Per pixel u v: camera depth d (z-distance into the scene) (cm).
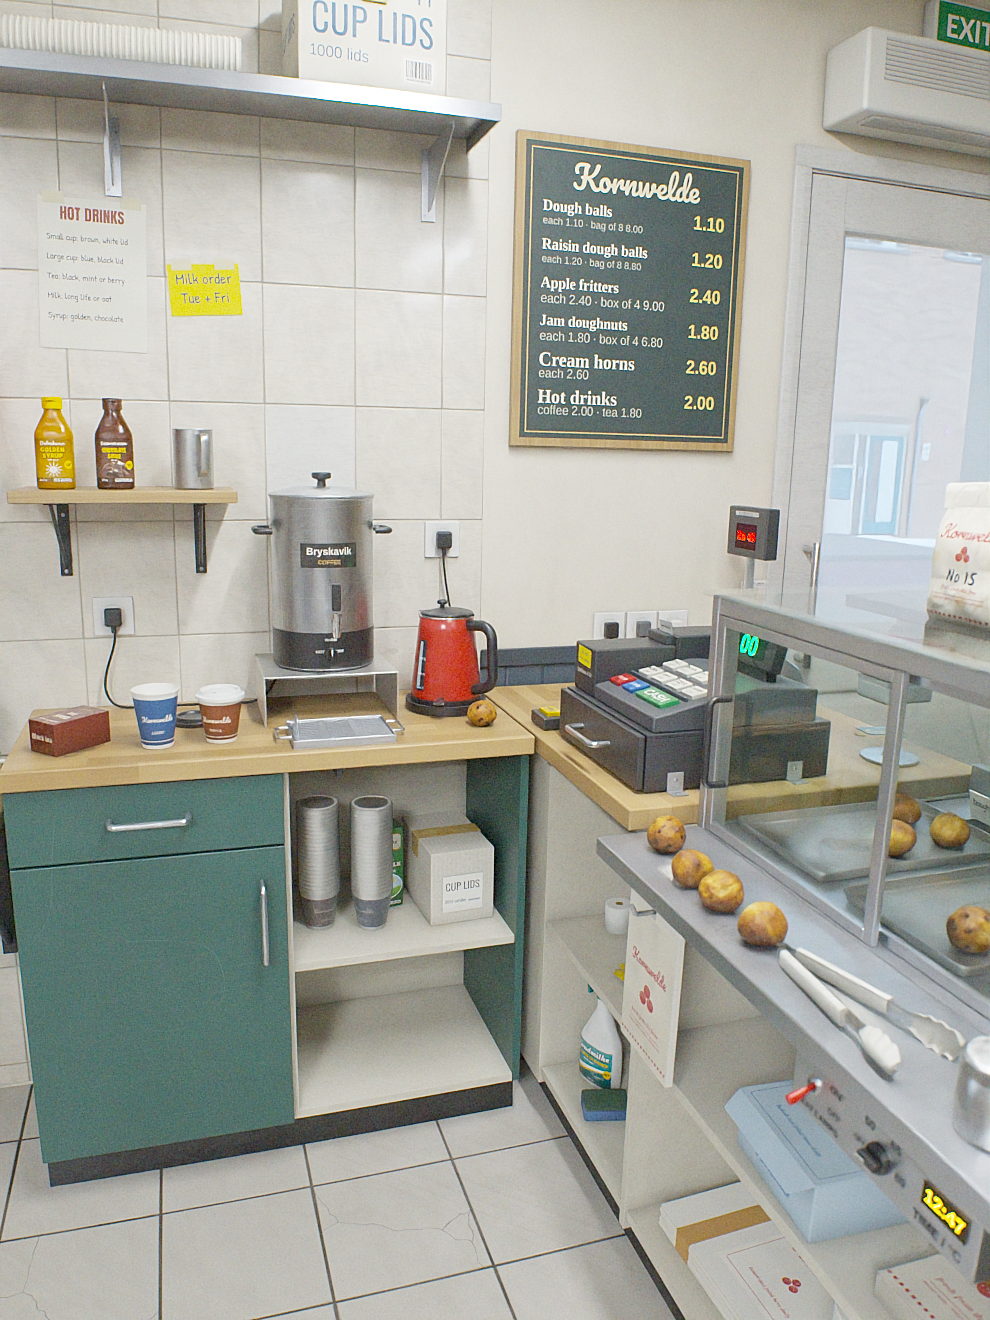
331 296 210.4
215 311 203.7
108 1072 185.7
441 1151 207.9
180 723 197.6
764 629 140.6
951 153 249.3
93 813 174.8
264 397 210.8
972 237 256.7
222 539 214.1
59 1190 192.5
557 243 220.9
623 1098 200.4
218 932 186.7
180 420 206.3
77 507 203.6
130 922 181.0
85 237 193.3
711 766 156.7
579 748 189.6
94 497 181.4
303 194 204.3
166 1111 191.1
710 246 232.2
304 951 201.2
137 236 196.2
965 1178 81.6
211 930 186.2
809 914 130.5
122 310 198.2
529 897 216.8
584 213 221.3
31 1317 162.7
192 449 190.6
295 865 232.9
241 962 189.4
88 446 201.8
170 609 213.8
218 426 208.9
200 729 196.7
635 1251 181.6
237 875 185.5
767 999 110.4
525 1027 223.6
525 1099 225.8
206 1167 200.9
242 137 198.3
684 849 151.7
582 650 190.3
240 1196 193.1
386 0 180.4
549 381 227.1
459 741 192.7
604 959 192.5
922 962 114.5
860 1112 96.8
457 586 232.9
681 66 222.9
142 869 179.6
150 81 178.6
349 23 179.4
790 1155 124.8
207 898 184.6
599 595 244.7
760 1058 160.8
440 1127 215.8
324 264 208.5
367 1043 226.3
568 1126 213.5
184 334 203.0
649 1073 168.6
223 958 188.1
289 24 182.6
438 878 211.7
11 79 176.8
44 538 202.9
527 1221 188.7
